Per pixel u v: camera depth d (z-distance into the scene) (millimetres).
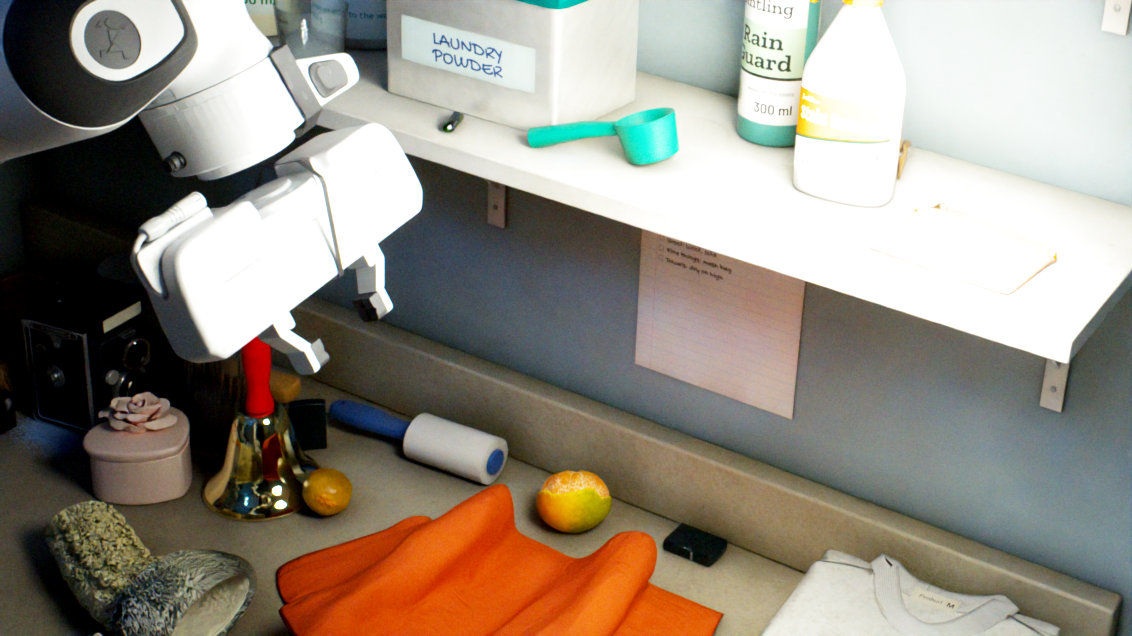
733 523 1582
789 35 1311
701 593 1515
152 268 902
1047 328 1091
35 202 1926
